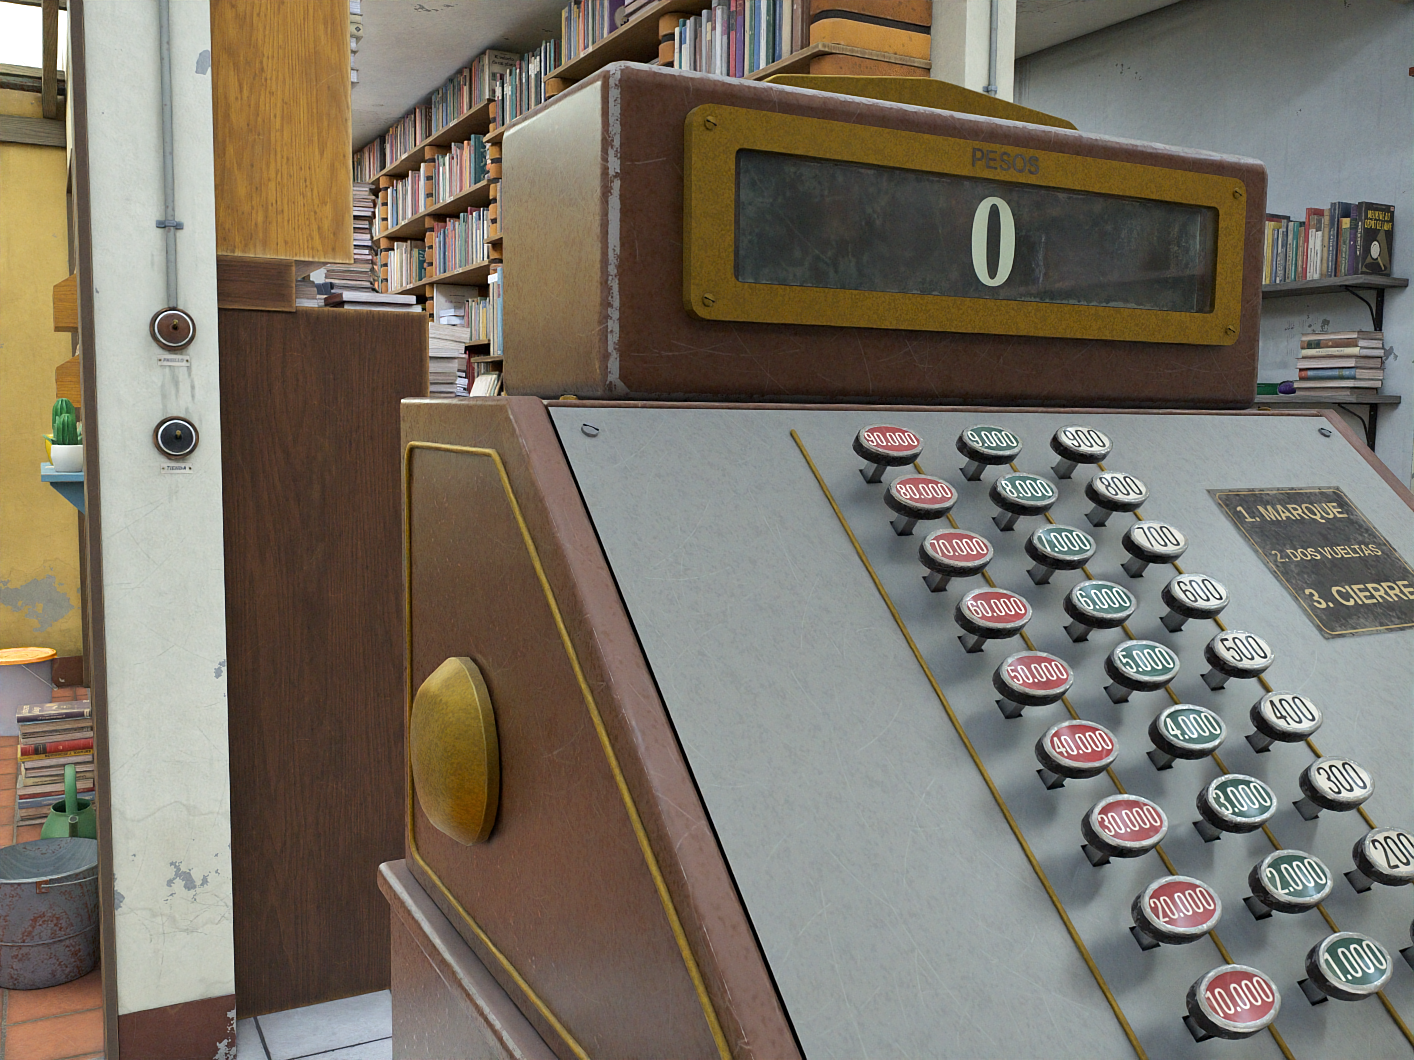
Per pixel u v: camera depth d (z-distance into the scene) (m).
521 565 0.368
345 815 2.664
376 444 2.626
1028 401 0.485
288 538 2.559
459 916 0.438
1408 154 4.002
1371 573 0.468
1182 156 0.510
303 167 2.509
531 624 0.362
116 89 2.202
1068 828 0.329
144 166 2.233
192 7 2.247
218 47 2.416
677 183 0.405
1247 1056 0.297
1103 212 0.491
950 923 0.295
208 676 2.360
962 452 0.413
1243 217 0.520
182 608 2.328
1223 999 0.285
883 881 0.297
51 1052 2.461
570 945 0.343
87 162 2.180
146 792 2.327
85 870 2.741
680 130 0.404
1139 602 0.408
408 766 0.487
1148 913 0.295
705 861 0.284
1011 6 3.109
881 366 0.449
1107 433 0.477
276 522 2.545
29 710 3.811
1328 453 0.525
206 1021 2.409
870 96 0.480
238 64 2.435
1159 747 0.344
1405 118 4.006
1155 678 0.357
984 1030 0.278
